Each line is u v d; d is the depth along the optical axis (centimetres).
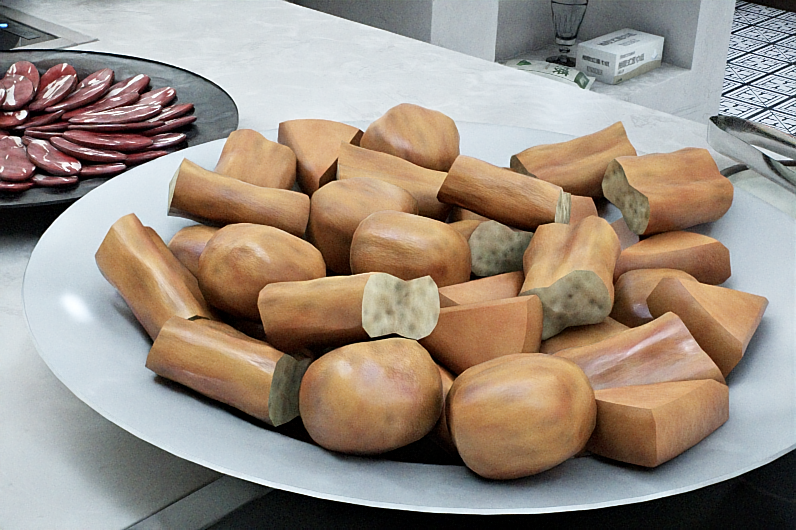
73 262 57.3
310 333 48.3
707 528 49.4
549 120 89.3
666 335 49.2
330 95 92.2
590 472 45.3
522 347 49.8
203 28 105.6
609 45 310.8
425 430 45.4
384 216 54.5
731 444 46.6
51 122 81.6
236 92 91.9
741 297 54.7
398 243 53.6
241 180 63.4
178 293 52.1
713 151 85.2
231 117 80.6
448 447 47.7
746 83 391.3
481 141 72.5
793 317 56.2
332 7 254.9
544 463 43.4
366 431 44.5
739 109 369.7
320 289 48.1
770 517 50.2
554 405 42.9
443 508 41.5
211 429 46.6
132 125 78.2
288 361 48.1
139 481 50.6
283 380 48.0
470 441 43.4
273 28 106.4
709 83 330.3
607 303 52.1
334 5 254.4
